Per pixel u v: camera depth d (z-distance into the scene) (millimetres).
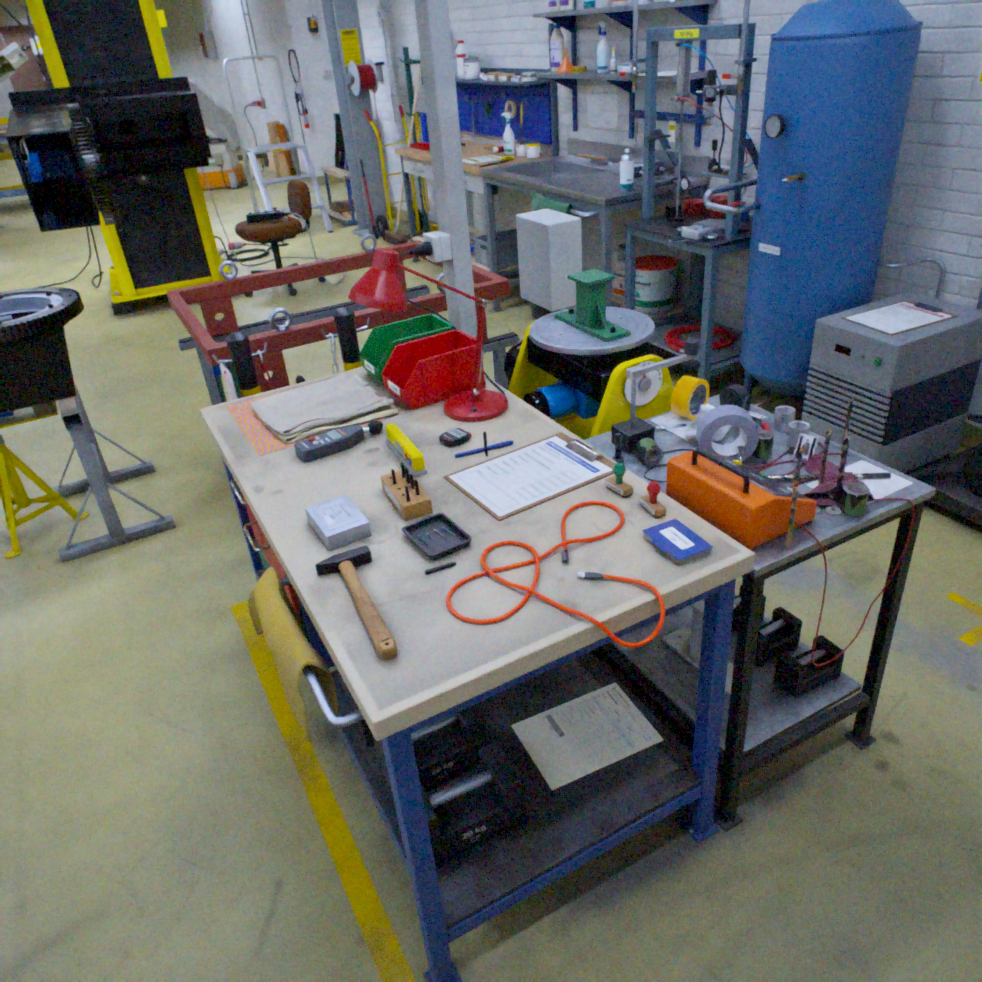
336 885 1807
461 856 1631
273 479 1817
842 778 1950
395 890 1785
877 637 1868
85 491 3512
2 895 1855
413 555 1515
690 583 1385
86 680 2458
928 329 2816
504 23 5260
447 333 2206
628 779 1761
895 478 1695
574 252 2445
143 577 2910
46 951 1732
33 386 2833
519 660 1254
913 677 2214
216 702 2332
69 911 1806
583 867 1798
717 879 1751
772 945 1624
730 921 1671
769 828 1848
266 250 7084
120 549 3084
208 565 2944
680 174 3874
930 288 3182
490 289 2875
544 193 4275
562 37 4557
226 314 3216
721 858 1793
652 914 1695
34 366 2808
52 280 6807
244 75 11498
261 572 2249
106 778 2123
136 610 2743
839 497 1627
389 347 2178
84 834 1978
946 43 2856
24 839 1980
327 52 9415
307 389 2208
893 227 3243
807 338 3199
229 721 2264
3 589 2913
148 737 2236
